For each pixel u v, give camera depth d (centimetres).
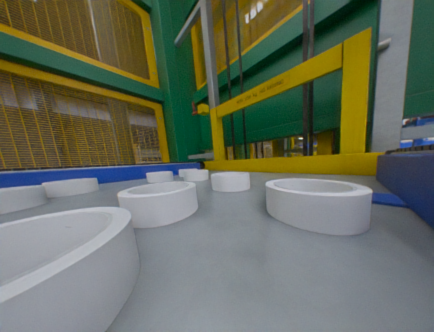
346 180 34.2
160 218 13.8
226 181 27.5
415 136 38.1
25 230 8.1
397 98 38.7
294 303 5.9
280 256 8.8
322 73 45.2
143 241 11.3
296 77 50.7
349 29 56.9
